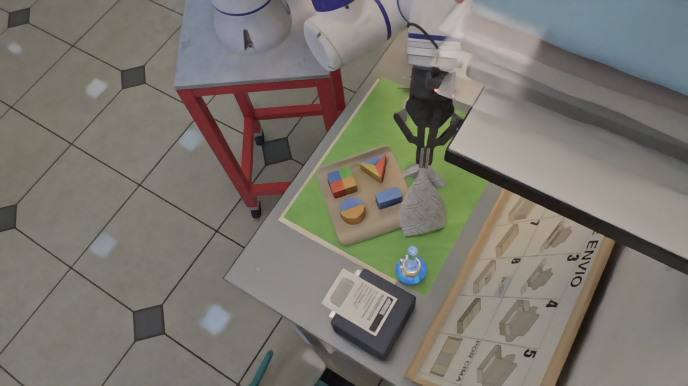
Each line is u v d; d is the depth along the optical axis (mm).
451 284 1016
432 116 902
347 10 869
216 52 1305
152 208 2043
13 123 2283
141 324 1839
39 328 1858
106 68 2384
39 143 2224
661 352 431
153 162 2138
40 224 2048
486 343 820
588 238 779
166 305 1864
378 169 1097
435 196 996
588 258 750
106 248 1980
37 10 2593
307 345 1766
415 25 822
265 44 1276
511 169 363
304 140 2132
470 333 874
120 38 2462
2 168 2180
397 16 909
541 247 864
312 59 1273
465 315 922
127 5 2557
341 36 880
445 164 1133
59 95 2334
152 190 2079
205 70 1282
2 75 2415
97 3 2580
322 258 1059
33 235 2028
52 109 2301
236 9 1186
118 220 2030
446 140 912
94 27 2508
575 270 757
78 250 1985
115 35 2473
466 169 382
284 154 2109
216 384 1730
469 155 370
